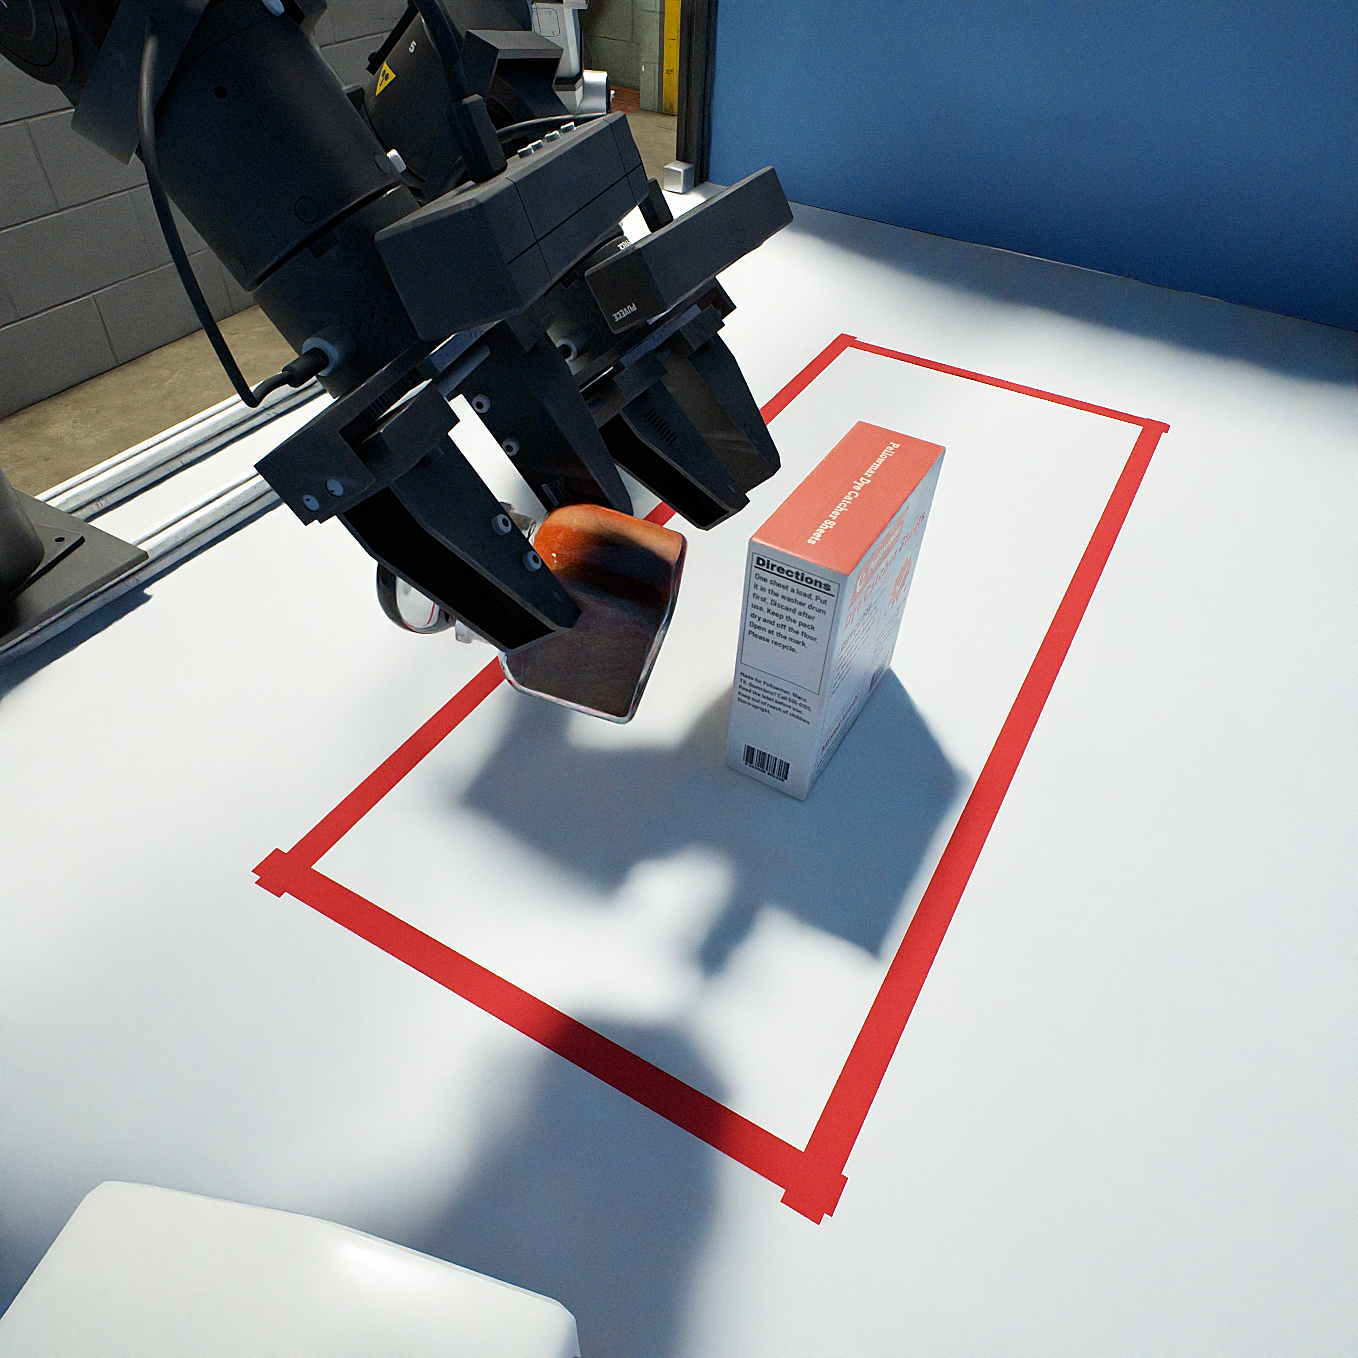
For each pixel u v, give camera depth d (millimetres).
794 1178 376
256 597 610
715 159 1195
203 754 517
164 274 2710
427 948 440
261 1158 373
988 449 776
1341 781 536
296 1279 111
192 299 228
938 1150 386
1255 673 597
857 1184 375
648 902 462
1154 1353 339
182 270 225
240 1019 413
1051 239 1060
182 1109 385
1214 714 570
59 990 419
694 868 477
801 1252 358
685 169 1167
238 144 254
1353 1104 406
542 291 240
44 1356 115
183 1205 125
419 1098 392
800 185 1162
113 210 2523
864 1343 338
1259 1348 342
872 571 441
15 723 527
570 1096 395
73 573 578
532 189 240
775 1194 372
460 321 232
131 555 593
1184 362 904
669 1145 383
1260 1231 369
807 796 513
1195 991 440
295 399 778
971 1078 407
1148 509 723
